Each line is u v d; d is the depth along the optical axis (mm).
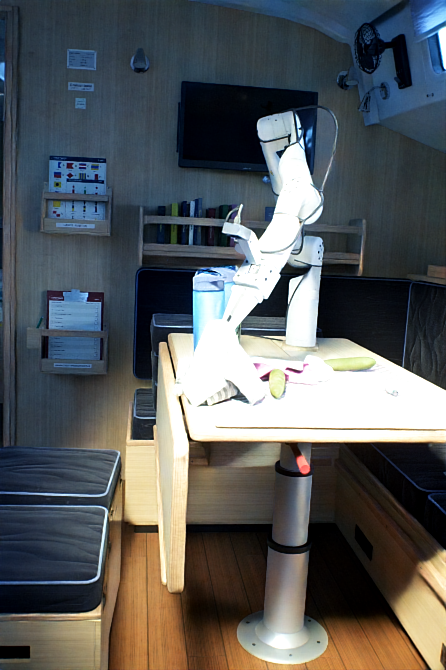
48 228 2569
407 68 2343
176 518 1160
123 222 2690
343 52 2689
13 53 2525
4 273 2655
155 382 2354
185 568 2121
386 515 1859
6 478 1655
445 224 2857
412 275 2802
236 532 2402
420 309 2673
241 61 2646
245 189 2729
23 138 2591
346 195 2784
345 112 2729
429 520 1654
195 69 2629
